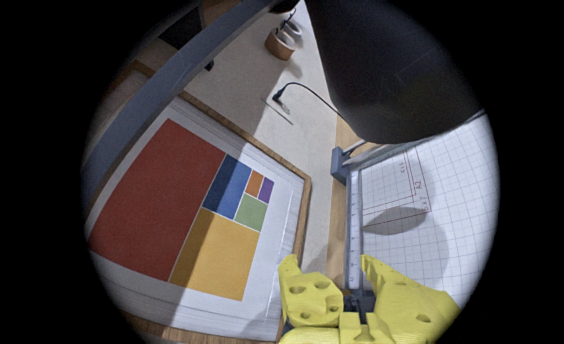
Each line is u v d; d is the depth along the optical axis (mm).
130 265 203
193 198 282
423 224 274
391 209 332
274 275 327
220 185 318
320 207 481
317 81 725
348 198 411
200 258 261
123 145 52
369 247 332
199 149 314
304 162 500
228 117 386
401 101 92
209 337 224
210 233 282
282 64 599
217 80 399
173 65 56
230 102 403
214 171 319
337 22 89
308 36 859
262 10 68
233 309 265
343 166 454
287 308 58
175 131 295
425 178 305
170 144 284
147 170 251
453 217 242
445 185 271
